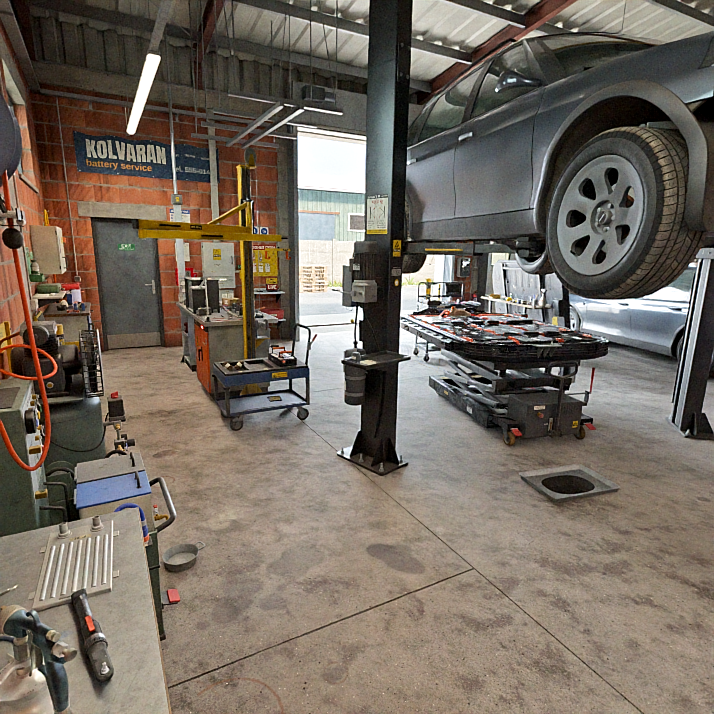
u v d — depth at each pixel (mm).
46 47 6443
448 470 3634
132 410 4841
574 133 2412
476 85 3568
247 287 4740
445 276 10158
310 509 3056
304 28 6888
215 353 5072
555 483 3452
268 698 1775
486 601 2283
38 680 683
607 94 2107
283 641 2031
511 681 1864
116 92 6808
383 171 3288
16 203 4174
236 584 2367
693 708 1774
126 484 1800
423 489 3338
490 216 3186
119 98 6858
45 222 6143
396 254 3401
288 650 1986
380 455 3674
